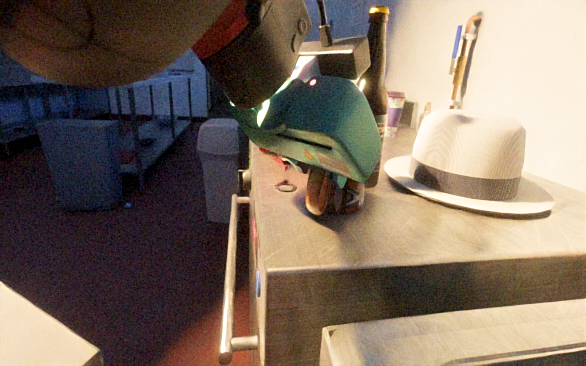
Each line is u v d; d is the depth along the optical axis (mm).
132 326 1358
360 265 271
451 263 291
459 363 184
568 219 398
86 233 2052
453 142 433
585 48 559
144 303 1491
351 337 193
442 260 288
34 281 1591
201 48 208
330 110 226
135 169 2696
